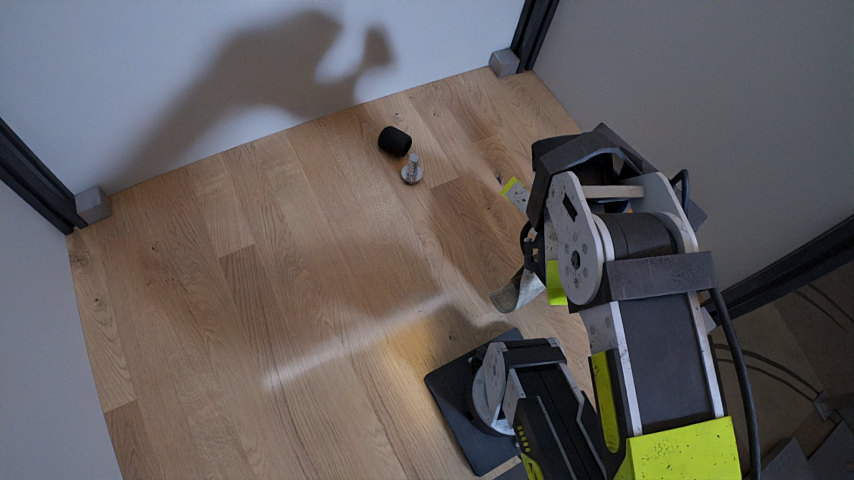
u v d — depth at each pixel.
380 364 0.581
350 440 0.535
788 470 1.240
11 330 0.385
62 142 0.512
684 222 0.263
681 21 0.529
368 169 0.708
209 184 0.664
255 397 0.543
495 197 0.712
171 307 0.577
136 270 0.592
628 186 0.301
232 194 0.661
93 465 0.428
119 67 0.477
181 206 0.643
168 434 0.508
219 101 0.605
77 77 0.455
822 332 1.586
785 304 1.622
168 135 0.606
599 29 0.661
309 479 0.509
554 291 0.319
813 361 1.524
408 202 0.690
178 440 0.507
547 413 0.382
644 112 0.651
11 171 0.466
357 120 0.747
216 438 0.515
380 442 0.538
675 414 0.224
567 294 0.284
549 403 0.392
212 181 0.667
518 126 0.783
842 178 0.415
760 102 0.476
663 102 0.611
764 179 0.510
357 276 0.629
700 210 0.362
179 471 0.491
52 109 0.467
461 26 0.715
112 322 0.556
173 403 0.525
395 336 0.599
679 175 0.333
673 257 0.245
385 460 0.530
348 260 0.638
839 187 0.421
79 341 0.523
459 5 0.672
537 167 0.319
